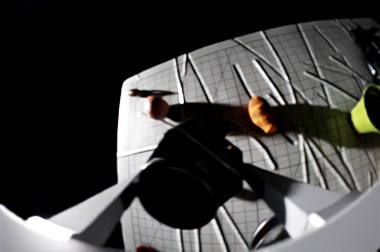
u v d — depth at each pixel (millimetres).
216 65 396
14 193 2716
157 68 489
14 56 2014
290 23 740
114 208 59
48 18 1673
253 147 299
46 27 1822
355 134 196
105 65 2545
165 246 300
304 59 294
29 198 1403
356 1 319
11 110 3364
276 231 220
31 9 1318
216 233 269
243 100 338
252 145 301
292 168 250
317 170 224
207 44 1651
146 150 409
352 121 199
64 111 2918
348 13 373
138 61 2097
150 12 1836
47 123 3458
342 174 192
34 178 1229
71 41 2361
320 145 235
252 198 266
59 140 2674
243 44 380
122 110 501
